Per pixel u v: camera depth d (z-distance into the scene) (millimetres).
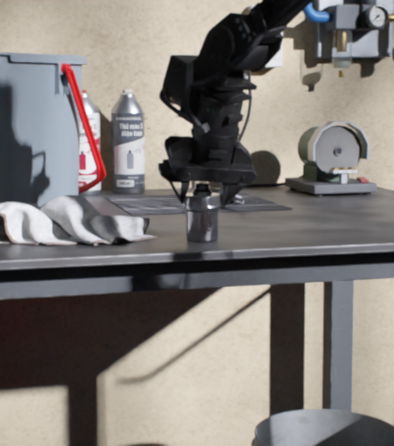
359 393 2318
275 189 2096
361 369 2311
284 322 2249
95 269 1348
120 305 2149
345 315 2140
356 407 2320
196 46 2116
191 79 1306
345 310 2139
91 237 1367
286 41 2163
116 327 2154
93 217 1439
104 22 2062
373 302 2296
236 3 2125
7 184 1594
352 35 2166
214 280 1392
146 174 2126
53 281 1336
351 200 1893
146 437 2204
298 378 2275
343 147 1988
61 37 2045
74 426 2160
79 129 1774
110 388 2169
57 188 1709
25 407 2128
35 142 1641
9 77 1565
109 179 2107
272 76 2166
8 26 2016
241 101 1312
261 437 1853
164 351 2188
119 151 1999
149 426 2202
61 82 1688
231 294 2209
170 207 1780
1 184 1591
